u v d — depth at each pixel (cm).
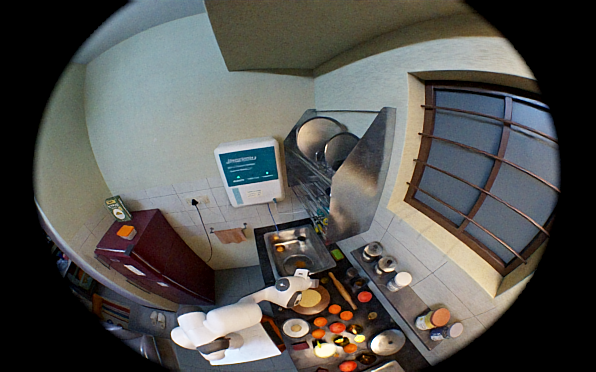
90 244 30.7
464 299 13.1
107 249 39.5
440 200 37.5
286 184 120.4
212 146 90.1
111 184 69.2
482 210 24.0
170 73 56.8
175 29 37.8
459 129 29.4
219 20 19.1
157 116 67.5
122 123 57.3
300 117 98.5
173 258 84.3
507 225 13.7
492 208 20.4
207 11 13.3
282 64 70.7
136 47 32.0
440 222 39.0
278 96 87.4
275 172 88.7
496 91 11.0
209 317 21.3
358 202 54.3
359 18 21.0
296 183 119.4
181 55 52.7
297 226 134.0
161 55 46.4
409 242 43.5
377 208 61.3
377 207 60.6
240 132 91.8
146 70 47.6
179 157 85.4
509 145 13.6
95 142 49.6
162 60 49.0
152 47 39.1
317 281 60.5
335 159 56.2
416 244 40.1
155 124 69.3
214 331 17.8
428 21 11.2
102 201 58.2
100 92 34.9
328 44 43.3
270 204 125.1
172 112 70.5
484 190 21.5
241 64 62.0
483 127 20.8
